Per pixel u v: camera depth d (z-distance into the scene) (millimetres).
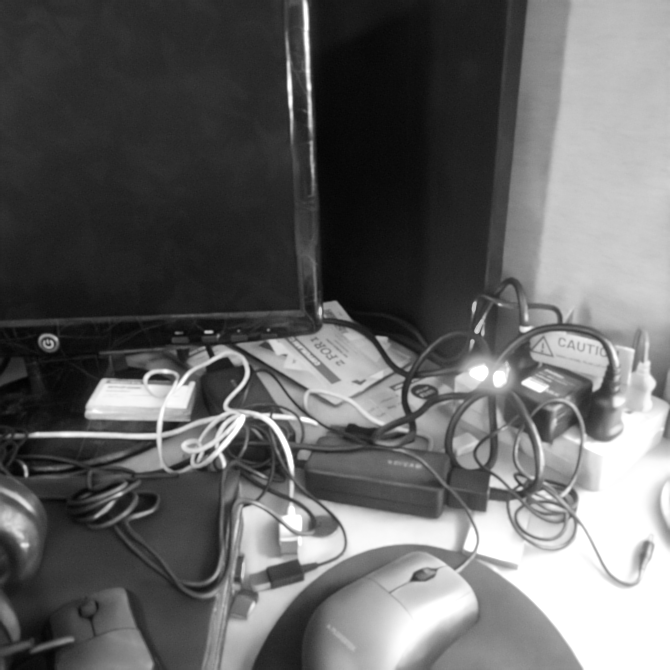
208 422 572
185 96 503
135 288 570
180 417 606
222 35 486
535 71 595
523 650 399
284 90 503
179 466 547
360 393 656
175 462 571
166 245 554
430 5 560
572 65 565
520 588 444
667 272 556
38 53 488
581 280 625
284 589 449
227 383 623
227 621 421
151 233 549
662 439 580
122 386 622
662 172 534
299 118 509
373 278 739
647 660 395
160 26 482
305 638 386
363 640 365
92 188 532
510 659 394
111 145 518
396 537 488
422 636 379
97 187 532
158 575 399
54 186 531
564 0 553
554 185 616
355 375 653
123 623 329
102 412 599
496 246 596
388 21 602
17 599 386
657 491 523
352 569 457
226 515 442
